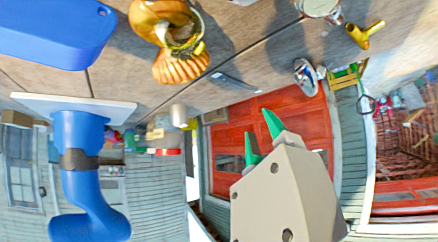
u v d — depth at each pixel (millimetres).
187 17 64
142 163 2923
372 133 641
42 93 157
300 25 77
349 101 917
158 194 2945
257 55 131
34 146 1594
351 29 56
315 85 113
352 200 696
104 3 59
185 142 3693
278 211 50
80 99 205
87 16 51
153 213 2754
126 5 66
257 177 79
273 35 99
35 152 1586
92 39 55
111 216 269
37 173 1516
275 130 97
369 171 605
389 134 2095
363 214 509
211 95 258
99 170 2338
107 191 2441
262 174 75
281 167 62
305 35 87
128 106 261
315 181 52
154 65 102
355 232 500
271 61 140
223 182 2754
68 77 135
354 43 71
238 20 86
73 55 52
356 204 638
